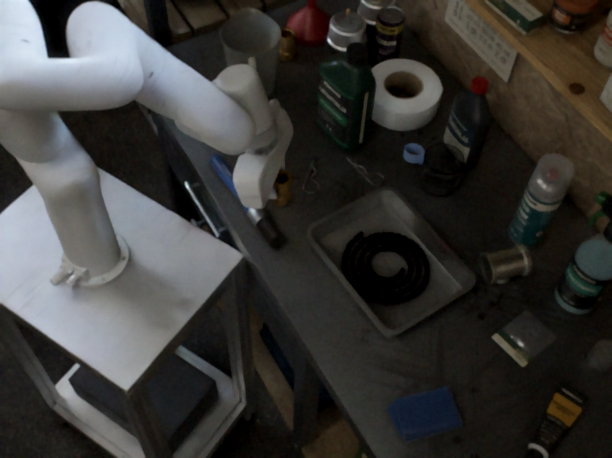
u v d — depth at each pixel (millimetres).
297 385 1607
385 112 1536
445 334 1304
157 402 1880
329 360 1271
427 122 1572
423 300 1336
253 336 2044
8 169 2600
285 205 1451
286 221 1430
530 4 1157
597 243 1264
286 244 1401
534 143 1508
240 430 2101
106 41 954
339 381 1250
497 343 1294
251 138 1194
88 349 1336
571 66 1082
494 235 1423
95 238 1319
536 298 1348
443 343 1294
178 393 1894
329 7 1780
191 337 2258
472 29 1525
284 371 1913
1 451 2052
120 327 1362
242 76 1225
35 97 926
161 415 1861
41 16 3044
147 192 2558
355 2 1792
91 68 929
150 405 1418
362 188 1478
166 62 1071
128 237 1472
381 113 1545
